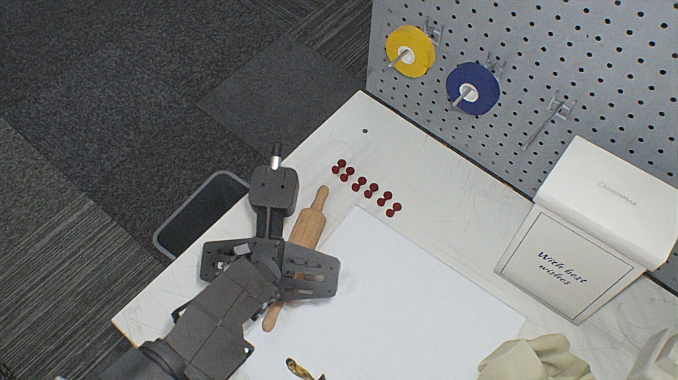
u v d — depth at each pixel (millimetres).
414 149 947
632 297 818
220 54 2265
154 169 1988
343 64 2242
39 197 1929
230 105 2135
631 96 652
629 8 583
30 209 1905
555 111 712
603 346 782
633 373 734
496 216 884
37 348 1670
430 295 817
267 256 583
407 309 807
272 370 763
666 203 622
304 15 2379
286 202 579
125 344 1678
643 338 788
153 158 2012
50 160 2005
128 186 1953
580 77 681
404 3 797
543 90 734
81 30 2329
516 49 718
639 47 605
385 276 832
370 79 977
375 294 818
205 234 865
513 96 777
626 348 781
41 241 1846
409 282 827
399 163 933
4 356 1658
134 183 1959
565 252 690
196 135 2063
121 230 1867
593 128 755
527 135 810
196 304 465
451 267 840
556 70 698
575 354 776
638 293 821
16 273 1789
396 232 868
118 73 2212
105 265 1804
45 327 1702
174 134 2065
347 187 909
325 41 2304
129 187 1951
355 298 815
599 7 605
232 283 490
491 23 717
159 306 807
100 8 2394
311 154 941
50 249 1832
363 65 2240
